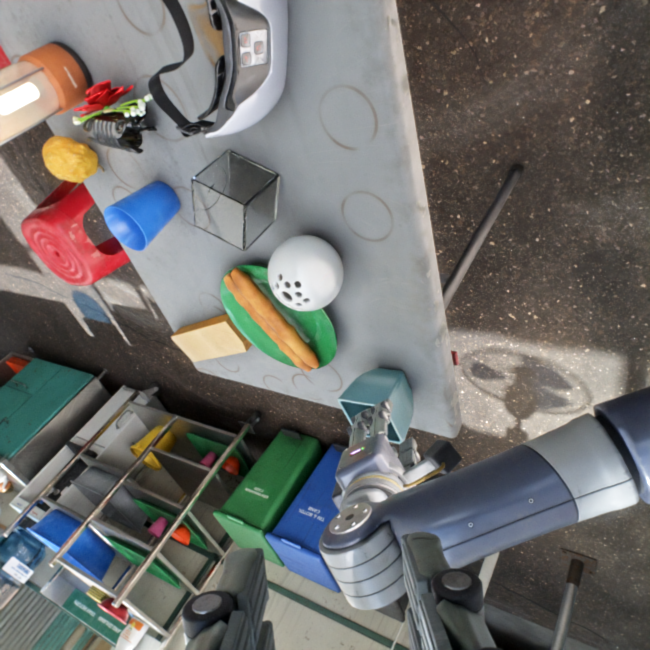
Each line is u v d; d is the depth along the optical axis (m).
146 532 3.146
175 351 2.965
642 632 2.613
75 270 1.832
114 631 2.678
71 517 2.797
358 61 0.528
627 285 1.384
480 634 0.141
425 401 0.866
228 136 0.678
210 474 2.661
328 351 0.868
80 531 2.627
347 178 0.634
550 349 1.657
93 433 3.390
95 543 2.813
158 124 0.723
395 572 0.419
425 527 0.406
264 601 0.182
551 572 2.637
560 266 1.440
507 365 1.795
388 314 0.764
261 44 0.521
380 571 0.414
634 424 0.377
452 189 1.437
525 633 3.342
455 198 1.451
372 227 0.667
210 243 0.852
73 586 2.945
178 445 3.361
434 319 0.733
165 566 2.542
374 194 0.631
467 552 0.403
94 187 0.900
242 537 2.656
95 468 3.012
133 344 3.174
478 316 1.706
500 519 0.395
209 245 0.857
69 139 0.797
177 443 3.343
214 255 0.869
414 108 1.332
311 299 0.681
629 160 1.176
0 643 5.680
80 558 2.734
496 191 1.379
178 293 1.008
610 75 1.084
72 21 0.671
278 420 2.939
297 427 2.886
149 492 2.686
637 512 1.999
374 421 0.613
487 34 1.140
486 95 1.227
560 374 1.708
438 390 0.830
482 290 1.625
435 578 0.160
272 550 2.579
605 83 1.098
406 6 1.179
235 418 3.206
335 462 2.679
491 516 0.396
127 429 3.372
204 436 3.023
